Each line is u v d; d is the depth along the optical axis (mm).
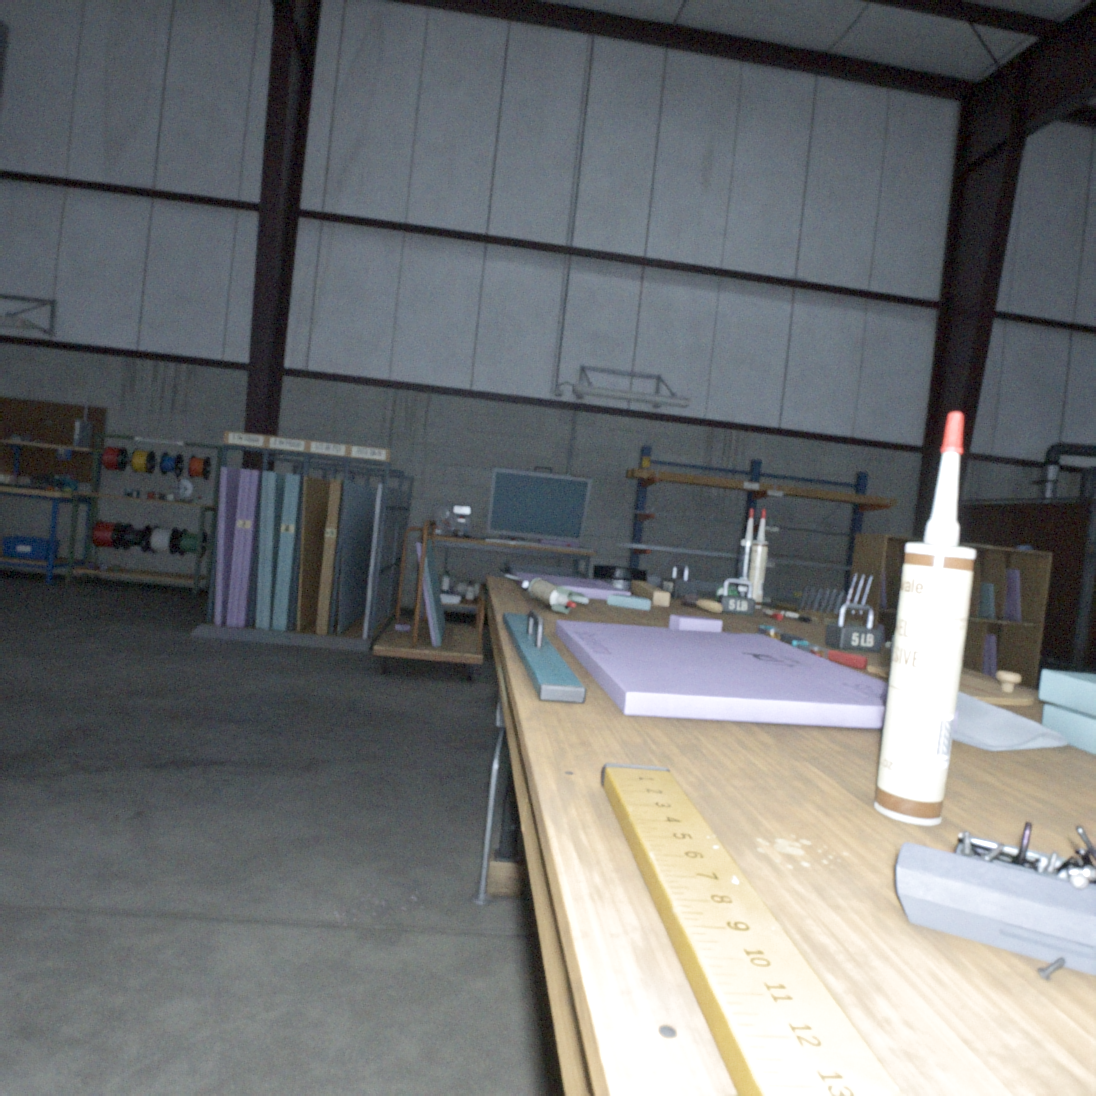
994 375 9117
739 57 8556
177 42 8053
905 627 586
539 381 8582
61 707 3488
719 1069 282
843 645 1570
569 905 396
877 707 861
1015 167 7902
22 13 7879
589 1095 347
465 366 8496
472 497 8394
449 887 2208
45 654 4461
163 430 8040
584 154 8519
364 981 1723
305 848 2355
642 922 386
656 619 1787
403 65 8288
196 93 8071
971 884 400
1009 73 8067
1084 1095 285
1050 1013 338
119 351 7958
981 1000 344
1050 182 9096
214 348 8220
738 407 8818
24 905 1867
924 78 8719
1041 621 6229
